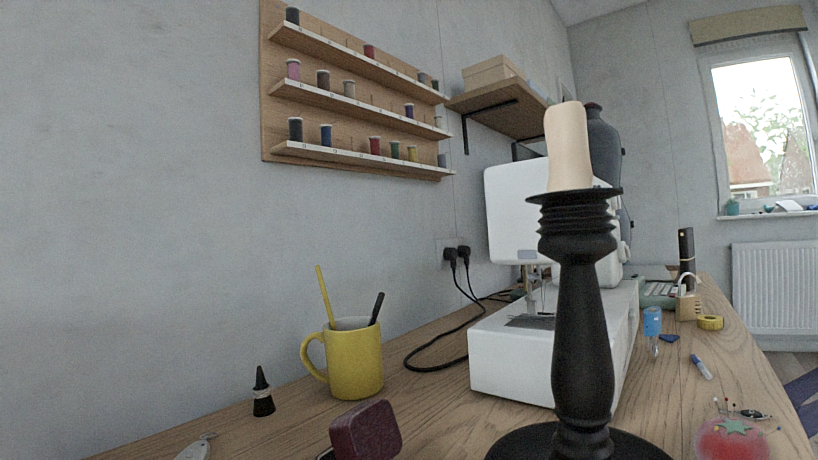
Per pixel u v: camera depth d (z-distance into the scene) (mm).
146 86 392
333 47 569
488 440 318
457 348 590
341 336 418
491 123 1145
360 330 422
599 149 1375
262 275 511
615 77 2378
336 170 640
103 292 349
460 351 574
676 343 498
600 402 220
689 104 2085
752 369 368
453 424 352
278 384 517
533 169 363
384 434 275
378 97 728
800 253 1648
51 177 311
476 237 1064
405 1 850
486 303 925
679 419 303
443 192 930
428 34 926
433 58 937
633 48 2279
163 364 393
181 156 427
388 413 287
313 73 593
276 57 535
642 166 2307
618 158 1421
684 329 554
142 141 389
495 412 369
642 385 386
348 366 418
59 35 307
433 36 946
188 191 433
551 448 290
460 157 1017
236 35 491
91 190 344
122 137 371
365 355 425
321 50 574
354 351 419
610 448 226
